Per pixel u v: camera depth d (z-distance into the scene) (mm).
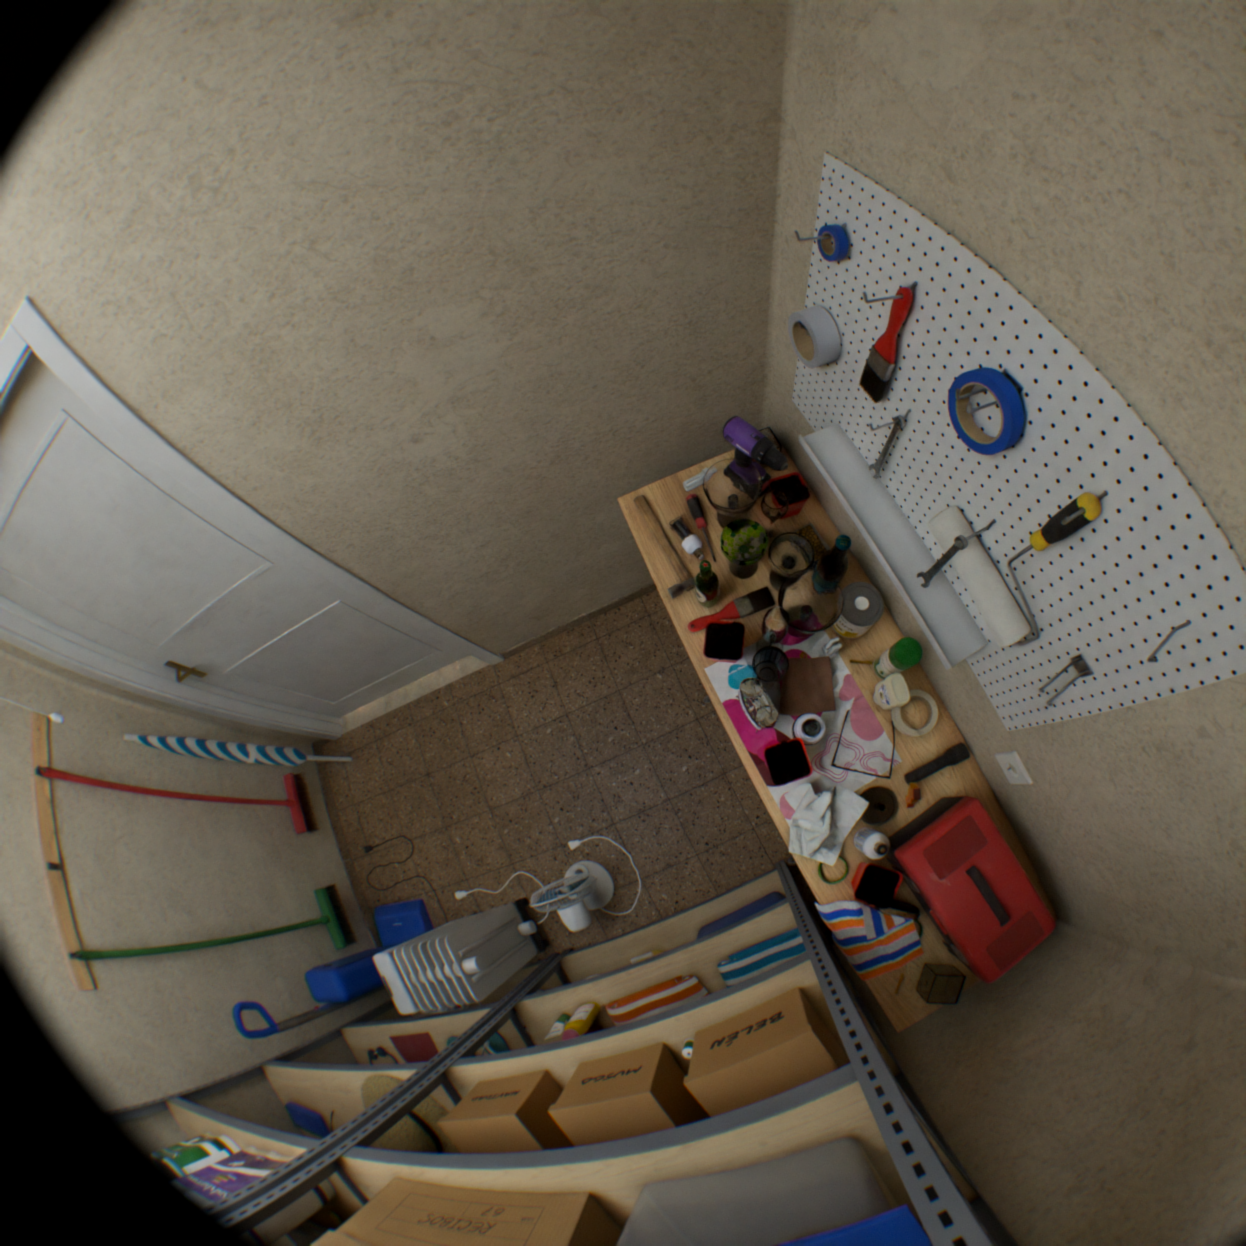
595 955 1434
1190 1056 276
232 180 268
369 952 1141
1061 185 337
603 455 1231
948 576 858
